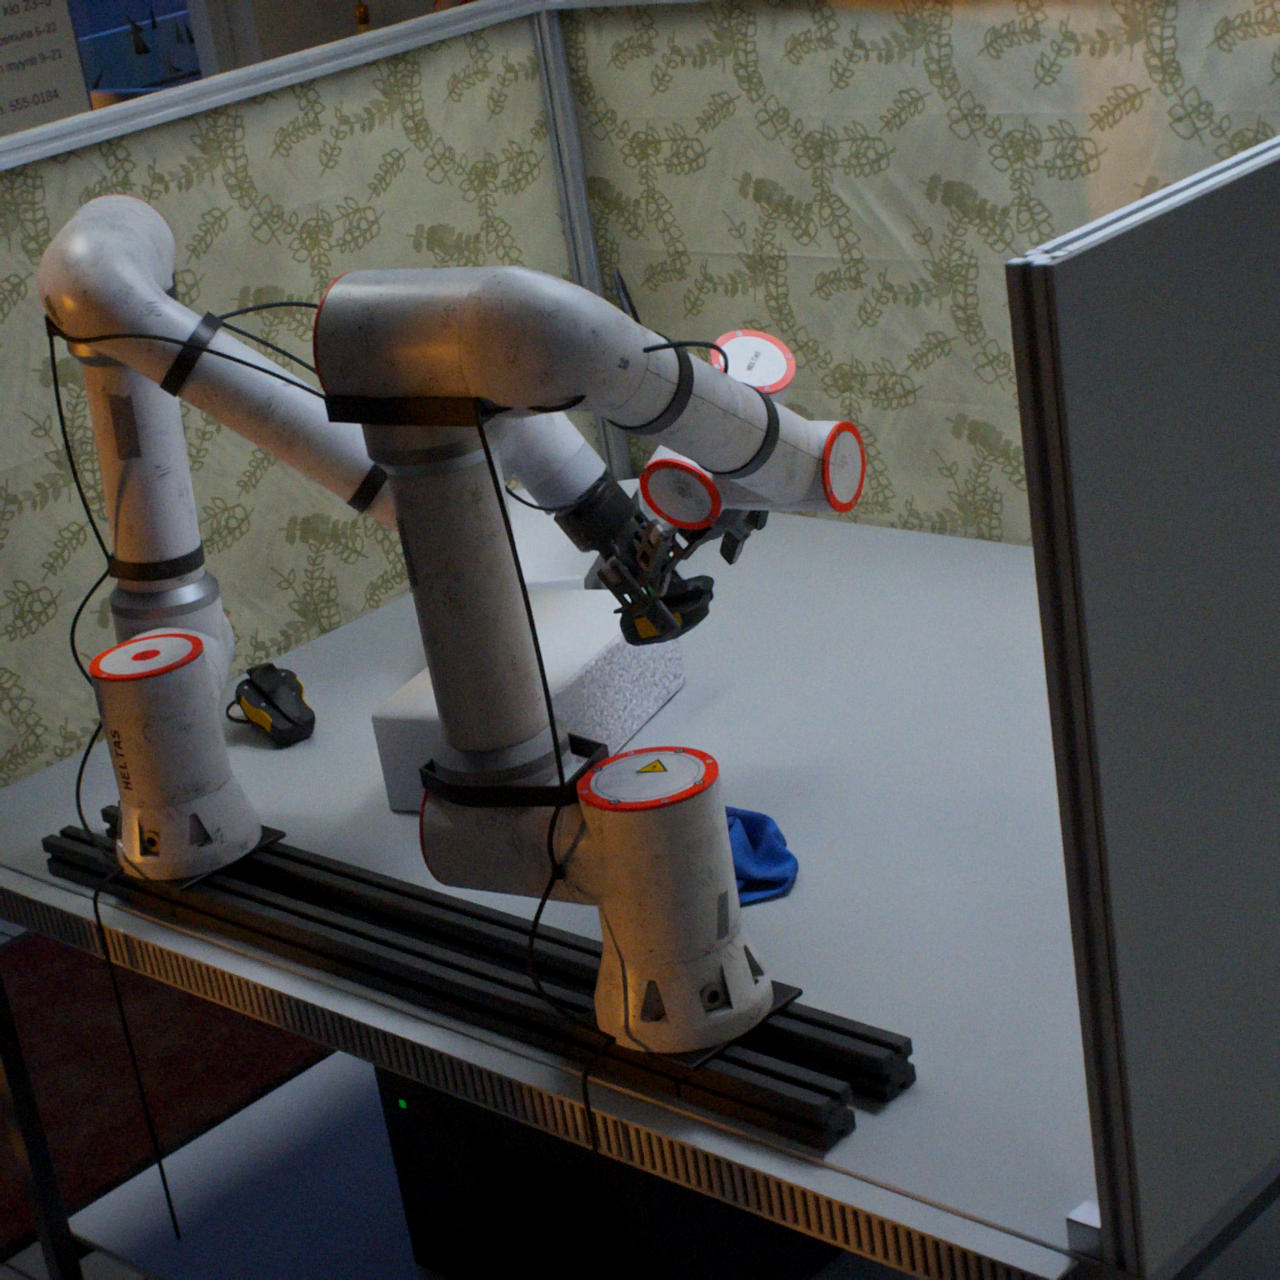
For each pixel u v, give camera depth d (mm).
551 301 1882
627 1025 2059
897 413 3210
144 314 2367
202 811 2526
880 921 2294
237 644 3176
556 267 3475
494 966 2252
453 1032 2243
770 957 2266
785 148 3181
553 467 2520
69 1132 3749
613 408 1937
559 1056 2166
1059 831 2401
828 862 2422
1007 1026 2088
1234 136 2731
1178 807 1685
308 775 2842
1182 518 1637
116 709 2490
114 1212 3100
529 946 2045
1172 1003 1717
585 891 2054
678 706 2847
